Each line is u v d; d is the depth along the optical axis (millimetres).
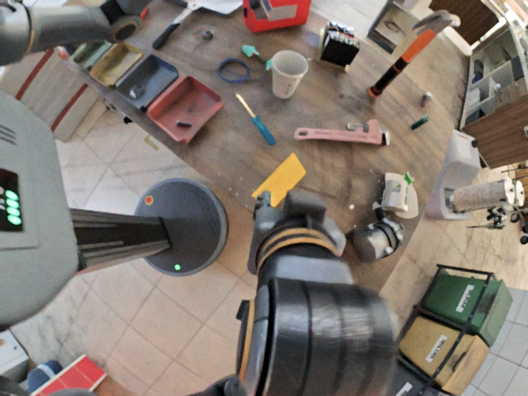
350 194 501
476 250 1445
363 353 65
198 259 1043
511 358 525
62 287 167
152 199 1053
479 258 1441
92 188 1283
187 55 512
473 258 1434
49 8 142
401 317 1341
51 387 653
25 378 979
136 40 510
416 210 501
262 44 530
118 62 495
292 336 68
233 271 1300
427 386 751
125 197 1296
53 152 203
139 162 1325
